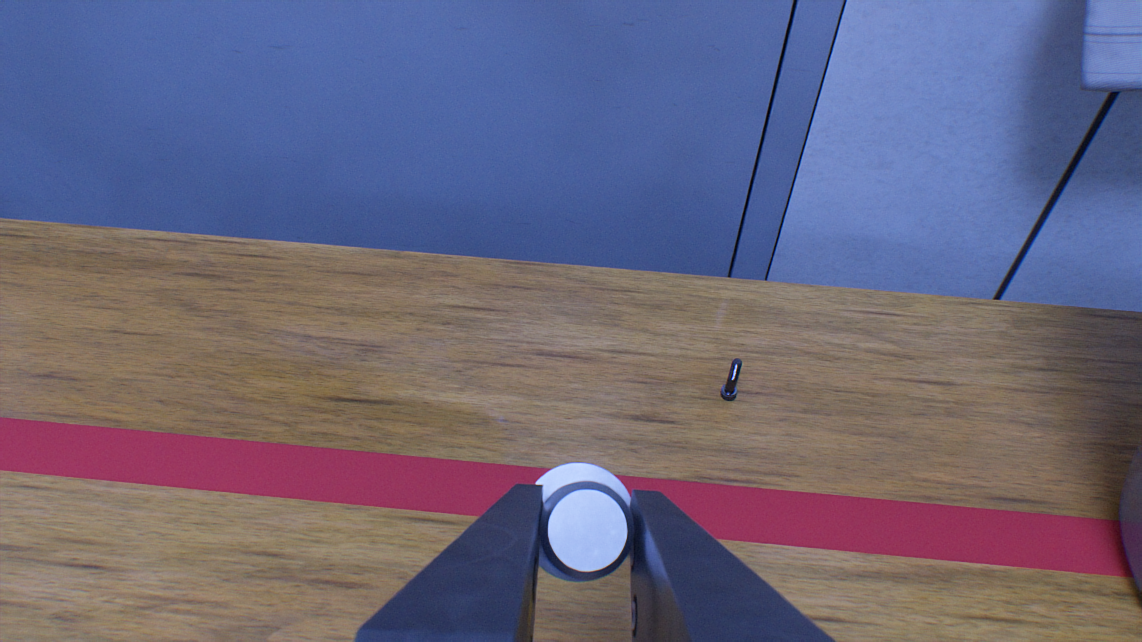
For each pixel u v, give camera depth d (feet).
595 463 1.458
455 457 1.456
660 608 0.416
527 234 2.941
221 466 1.424
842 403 1.578
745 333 1.706
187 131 2.803
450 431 1.497
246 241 1.863
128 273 1.772
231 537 1.328
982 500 1.429
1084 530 1.392
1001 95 2.341
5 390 1.529
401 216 2.955
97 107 2.778
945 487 1.446
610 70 2.444
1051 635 1.256
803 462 1.475
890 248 2.778
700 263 2.935
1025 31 2.204
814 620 1.261
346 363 1.607
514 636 0.311
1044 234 2.659
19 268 1.771
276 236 3.105
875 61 2.317
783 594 1.290
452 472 1.433
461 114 2.618
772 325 1.726
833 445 1.505
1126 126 2.359
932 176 2.558
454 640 0.309
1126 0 1.793
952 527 1.388
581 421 1.524
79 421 1.484
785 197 2.688
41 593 1.248
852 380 1.622
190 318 1.681
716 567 0.420
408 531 1.347
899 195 2.623
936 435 1.530
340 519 1.359
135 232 1.872
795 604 1.279
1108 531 1.392
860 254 2.812
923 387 1.615
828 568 1.325
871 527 1.382
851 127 2.473
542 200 2.823
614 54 2.406
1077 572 1.334
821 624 1.257
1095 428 1.555
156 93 2.707
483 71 2.499
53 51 2.641
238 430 1.482
